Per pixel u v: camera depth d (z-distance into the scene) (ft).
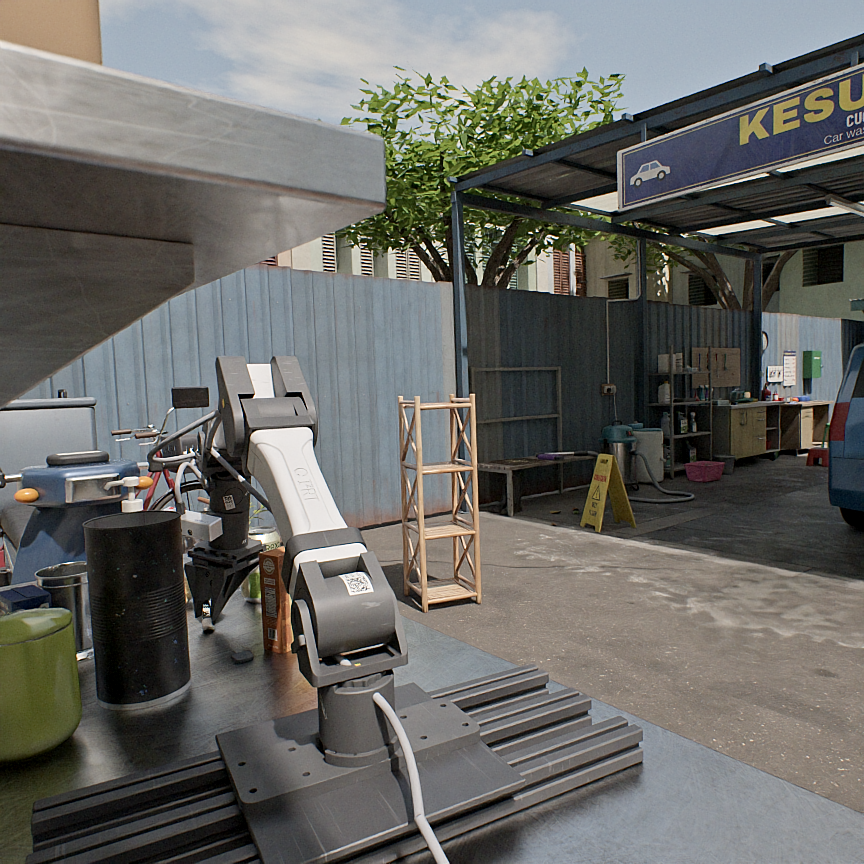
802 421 32.308
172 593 2.411
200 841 1.564
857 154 18.077
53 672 2.029
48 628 2.019
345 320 18.214
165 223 0.732
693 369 27.606
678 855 1.530
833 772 6.605
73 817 1.619
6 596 2.582
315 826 1.495
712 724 7.600
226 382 2.341
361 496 18.655
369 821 1.506
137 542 2.309
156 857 1.519
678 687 8.540
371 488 18.950
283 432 2.237
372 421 18.845
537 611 11.565
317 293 17.648
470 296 20.929
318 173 0.660
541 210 22.390
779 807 1.687
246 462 2.279
